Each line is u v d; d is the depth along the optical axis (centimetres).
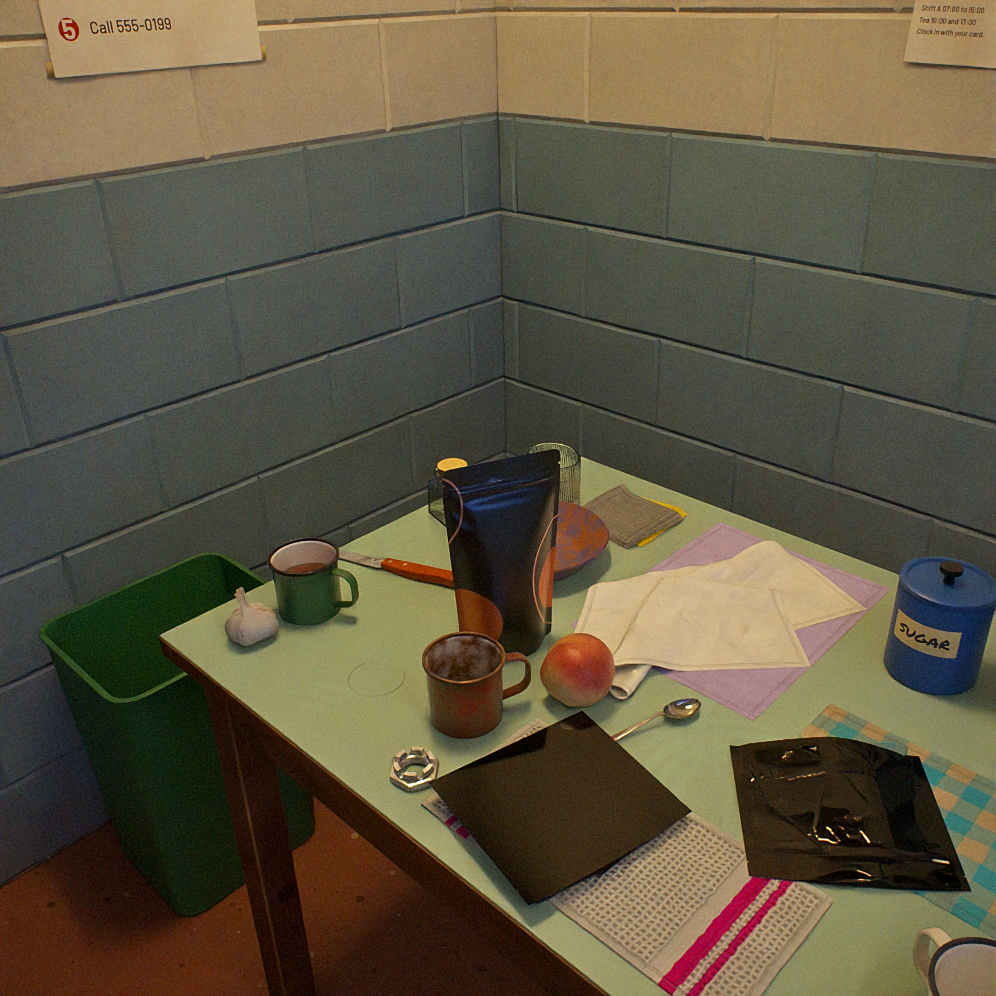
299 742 103.7
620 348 208.0
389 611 124.7
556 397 227.0
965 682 107.0
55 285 153.3
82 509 168.4
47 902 176.8
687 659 114.0
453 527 107.4
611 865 87.2
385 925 170.8
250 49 164.0
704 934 81.5
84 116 148.5
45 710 175.4
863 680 110.4
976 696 107.5
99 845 188.3
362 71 181.6
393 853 104.4
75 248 153.7
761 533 139.6
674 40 173.9
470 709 101.4
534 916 83.8
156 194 160.5
